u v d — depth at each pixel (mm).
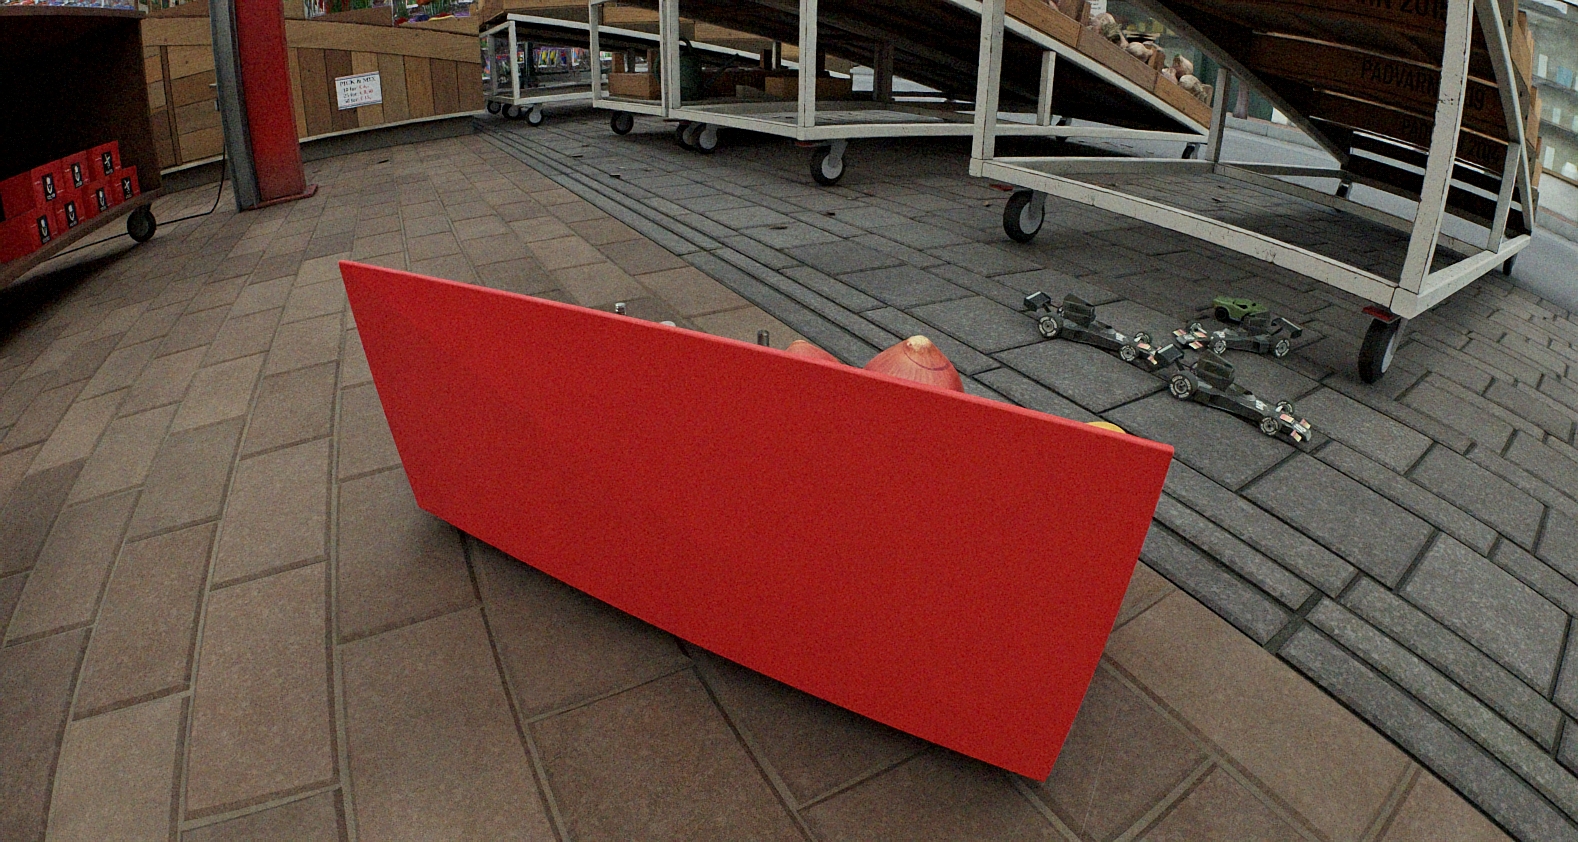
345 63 2735
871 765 347
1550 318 1218
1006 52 2279
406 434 448
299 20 2585
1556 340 1058
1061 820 313
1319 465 599
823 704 381
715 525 327
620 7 3263
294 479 560
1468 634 386
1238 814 300
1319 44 1307
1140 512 218
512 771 334
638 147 2418
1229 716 357
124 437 617
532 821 309
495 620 431
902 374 404
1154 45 2128
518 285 1023
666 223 1353
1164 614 435
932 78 3514
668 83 2092
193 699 345
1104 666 402
